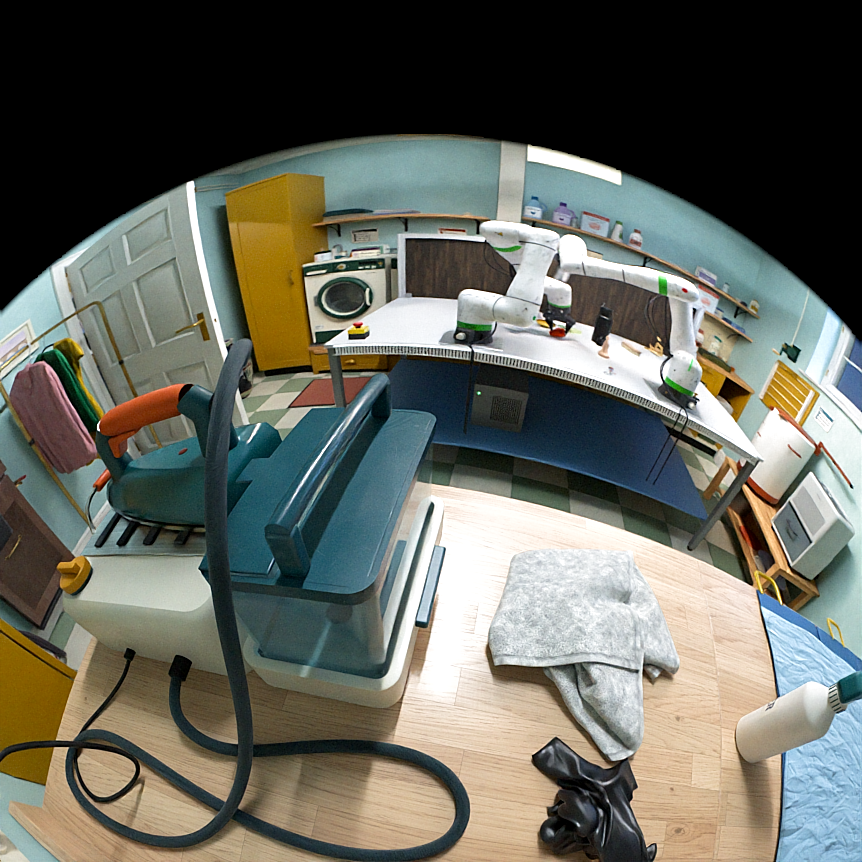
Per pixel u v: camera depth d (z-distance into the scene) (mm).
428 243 953
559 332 1094
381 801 363
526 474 1760
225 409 143
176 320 776
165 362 1022
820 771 350
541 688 401
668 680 406
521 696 398
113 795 348
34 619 1231
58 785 352
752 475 1270
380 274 1329
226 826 350
